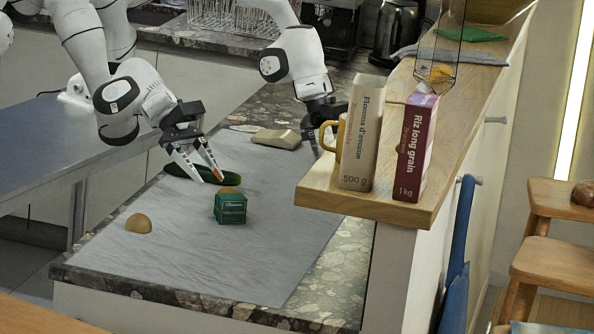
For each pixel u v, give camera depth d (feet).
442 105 11.101
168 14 17.888
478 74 12.274
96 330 7.899
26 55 16.863
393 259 8.835
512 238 18.061
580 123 17.478
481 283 17.177
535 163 17.743
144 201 10.845
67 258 9.583
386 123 10.406
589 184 13.349
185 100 16.525
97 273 9.399
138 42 16.644
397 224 8.702
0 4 10.890
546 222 13.307
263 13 17.193
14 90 17.018
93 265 9.514
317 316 9.154
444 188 9.112
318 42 11.530
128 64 11.135
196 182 10.696
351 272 9.957
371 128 8.696
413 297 9.284
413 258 8.829
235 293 9.350
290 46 11.505
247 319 9.178
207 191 11.241
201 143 10.926
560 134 17.640
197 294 9.267
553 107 17.509
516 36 14.075
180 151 10.802
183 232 10.311
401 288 8.871
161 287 9.306
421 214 8.648
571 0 17.122
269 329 9.166
